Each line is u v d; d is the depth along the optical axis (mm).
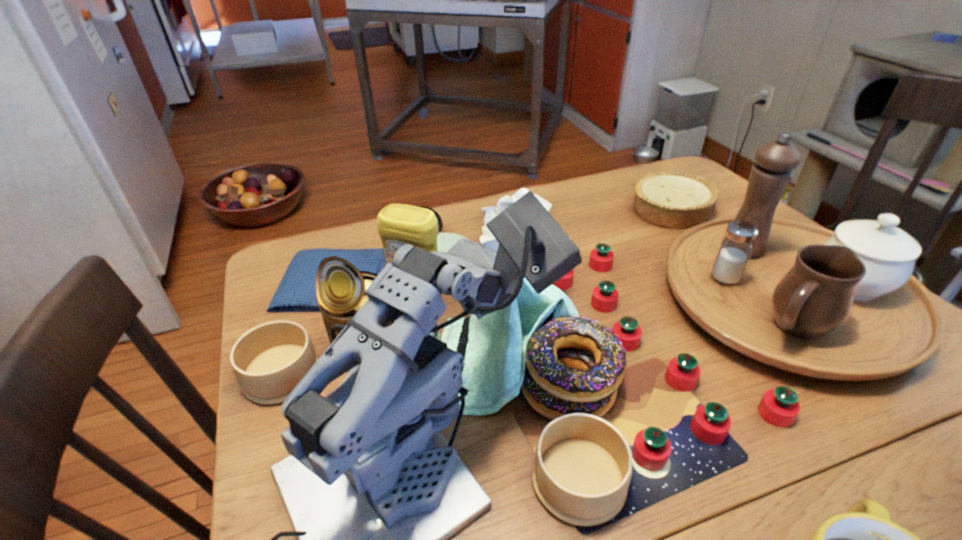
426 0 2126
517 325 533
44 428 450
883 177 1389
